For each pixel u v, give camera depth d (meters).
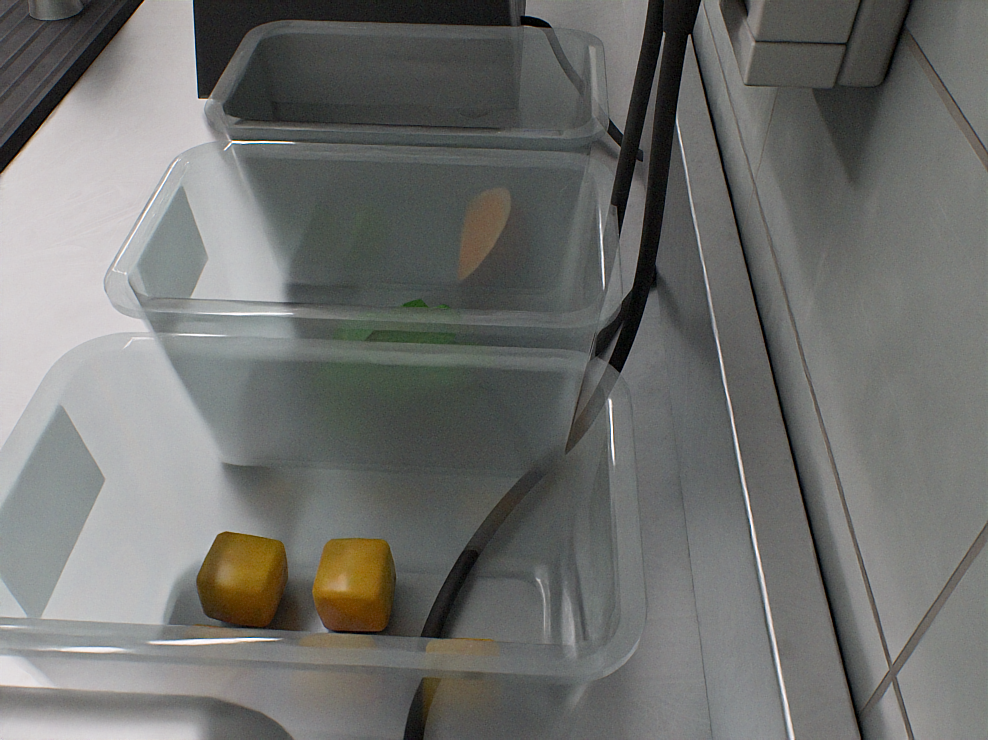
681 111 0.426
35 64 0.611
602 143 0.559
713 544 0.299
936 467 0.184
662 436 0.384
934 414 0.186
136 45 0.653
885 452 0.210
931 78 0.194
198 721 0.093
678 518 0.354
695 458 0.336
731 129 0.388
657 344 0.426
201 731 0.092
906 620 0.195
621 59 0.643
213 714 0.094
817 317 0.263
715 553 0.295
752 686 0.244
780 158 0.309
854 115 0.240
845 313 0.240
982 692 0.163
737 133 0.377
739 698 0.257
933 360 0.187
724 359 0.303
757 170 0.340
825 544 0.248
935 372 0.186
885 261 0.215
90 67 0.627
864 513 0.221
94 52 0.637
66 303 0.445
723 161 0.402
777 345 0.303
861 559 0.222
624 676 0.306
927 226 0.193
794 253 0.288
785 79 0.219
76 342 0.424
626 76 0.624
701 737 0.291
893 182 0.212
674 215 0.409
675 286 0.397
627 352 0.350
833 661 0.225
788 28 0.210
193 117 0.579
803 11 0.208
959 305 0.177
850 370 0.235
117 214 0.500
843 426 0.238
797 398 0.279
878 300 0.218
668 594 0.329
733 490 0.274
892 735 0.200
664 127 0.266
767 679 0.230
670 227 0.419
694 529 0.332
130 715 0.093
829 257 0.255
